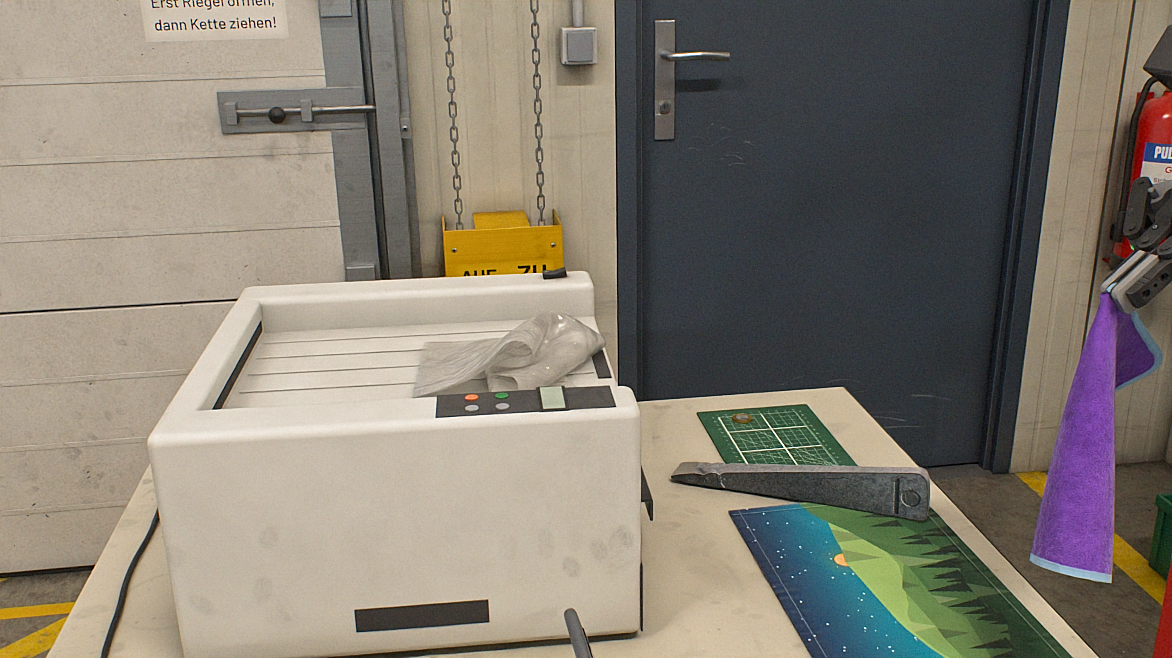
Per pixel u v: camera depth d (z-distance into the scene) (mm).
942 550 958
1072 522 720
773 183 2428
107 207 2108
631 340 2452
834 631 849
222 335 944
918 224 2513
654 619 874
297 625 806
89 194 2095
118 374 2222
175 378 2243
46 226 2103
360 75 2092
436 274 2334
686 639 848
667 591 911
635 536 813
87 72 2021
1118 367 776
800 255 2496
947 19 2359
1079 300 2587
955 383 2671
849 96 2386
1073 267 2554
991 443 2710
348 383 922
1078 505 718
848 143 2422
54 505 2298
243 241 2168
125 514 1050
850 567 935
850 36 2341
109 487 2303
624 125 2284
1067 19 2350
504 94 2226
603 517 804
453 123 2149
